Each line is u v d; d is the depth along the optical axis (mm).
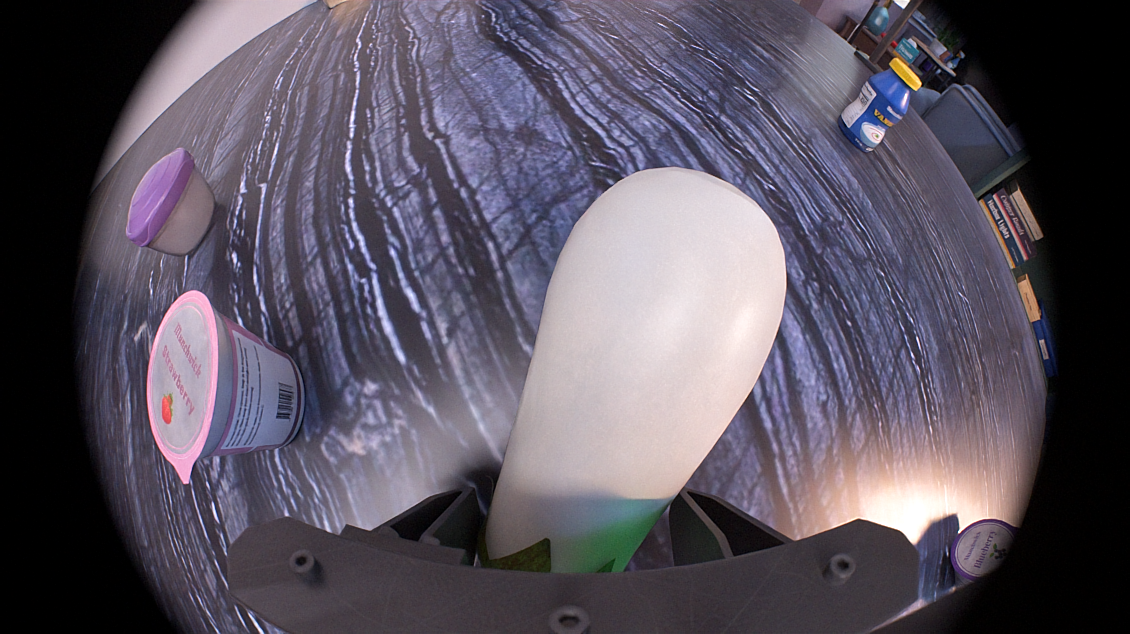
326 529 118
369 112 187
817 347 157
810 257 172
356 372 140
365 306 149
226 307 143
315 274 152
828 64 276
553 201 169
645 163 180
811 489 136
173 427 62
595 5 247
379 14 244
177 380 67
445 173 171
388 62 206
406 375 142
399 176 170
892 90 142
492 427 138
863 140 202
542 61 206
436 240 160
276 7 250
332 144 178
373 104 189
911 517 128
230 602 88
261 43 255
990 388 160
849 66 295
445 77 198
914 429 146
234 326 93
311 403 134
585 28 227
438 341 147
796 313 161
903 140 249
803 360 154
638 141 185
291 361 133
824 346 157
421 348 145
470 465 134
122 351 120
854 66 302
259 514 113
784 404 147
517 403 142
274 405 107
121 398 109
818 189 190
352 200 165
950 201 233
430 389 141
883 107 160
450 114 185
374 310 149
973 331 176
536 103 191
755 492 135
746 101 211
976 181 600
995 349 175
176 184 104
